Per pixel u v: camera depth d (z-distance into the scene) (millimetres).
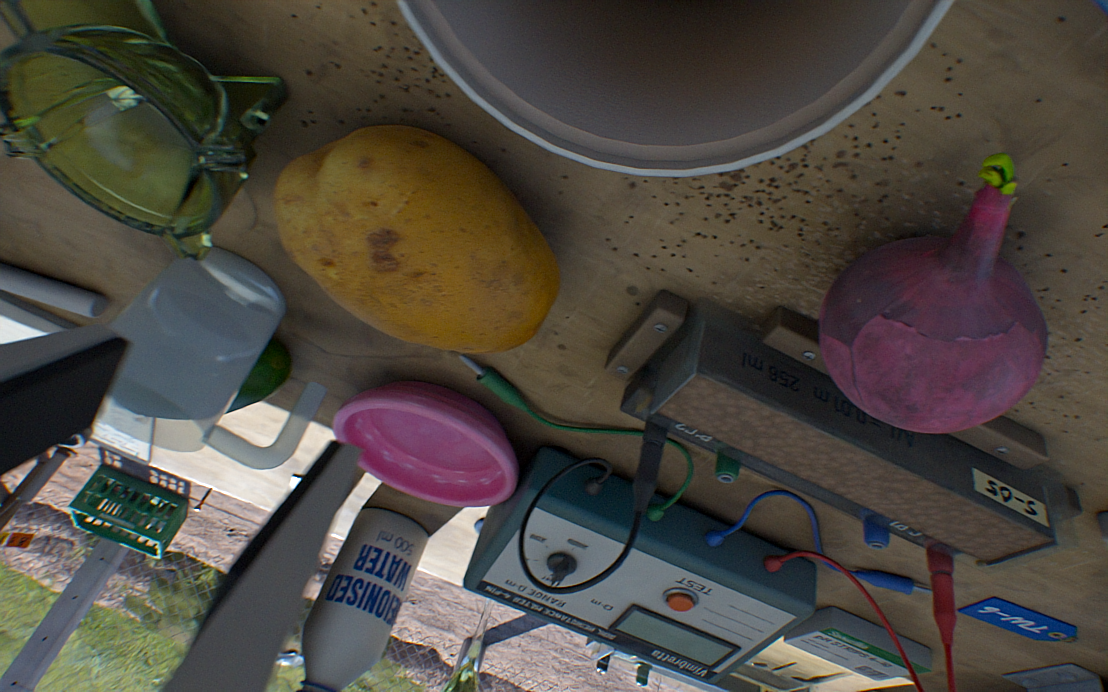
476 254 255
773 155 161
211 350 351
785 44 179
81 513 3210
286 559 67
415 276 252
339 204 248
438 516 593
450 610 3583
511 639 3717
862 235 274
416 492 495
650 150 175
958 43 212
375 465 485
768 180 265
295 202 259
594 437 436
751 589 450
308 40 267
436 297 256
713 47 196
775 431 322
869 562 472
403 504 592
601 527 433
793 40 177
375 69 270
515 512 437
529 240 274
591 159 175
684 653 503
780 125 162
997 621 488
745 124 168
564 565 444
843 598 524
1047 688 546
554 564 453
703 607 468
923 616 515
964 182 246
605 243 310
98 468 3147
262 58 279
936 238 247
